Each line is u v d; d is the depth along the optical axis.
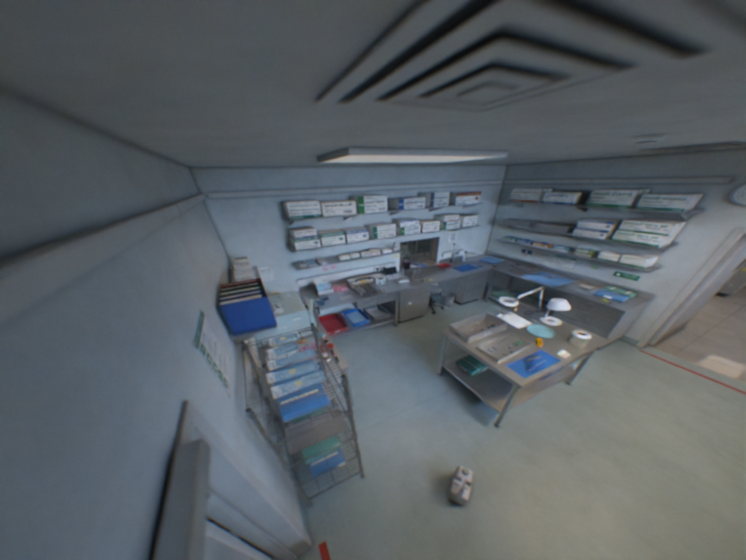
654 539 1.595
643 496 1.807
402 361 3.218
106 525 0.335
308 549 1.598
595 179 3.141
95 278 0.493
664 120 0.874
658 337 3.250
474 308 4.451
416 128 0.874
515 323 2.649
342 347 3.525
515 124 0.860
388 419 2.448
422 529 1.674
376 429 2.353
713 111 0.761
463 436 2.265
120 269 0.592
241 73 0.394
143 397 0.506
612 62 0.387
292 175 2.794
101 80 0.403
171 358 0.682
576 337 2.246
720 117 0.854
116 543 0.339
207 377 0.898
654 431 2.254
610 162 2.997
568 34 0.286
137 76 0.392
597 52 0.331
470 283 4.248
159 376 0.592
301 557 1.567
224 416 0.925
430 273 4.014
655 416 2.392
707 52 0.356
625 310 2.838
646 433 2.239
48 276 0.334
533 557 1.536
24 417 0.286
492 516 1.727
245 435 1.097
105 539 0.327
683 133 1.205
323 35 0.298
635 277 3.132
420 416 2.468
